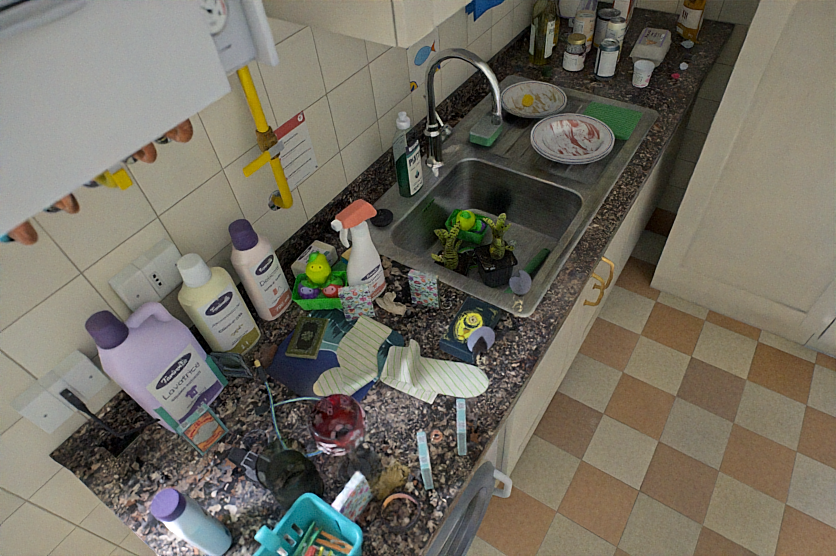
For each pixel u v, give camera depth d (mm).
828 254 1625
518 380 970
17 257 725
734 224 1738
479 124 1476
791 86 1378
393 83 1308
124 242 855
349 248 1231
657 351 2014
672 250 1951
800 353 1962
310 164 1164
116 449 973
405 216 1291
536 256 1372
